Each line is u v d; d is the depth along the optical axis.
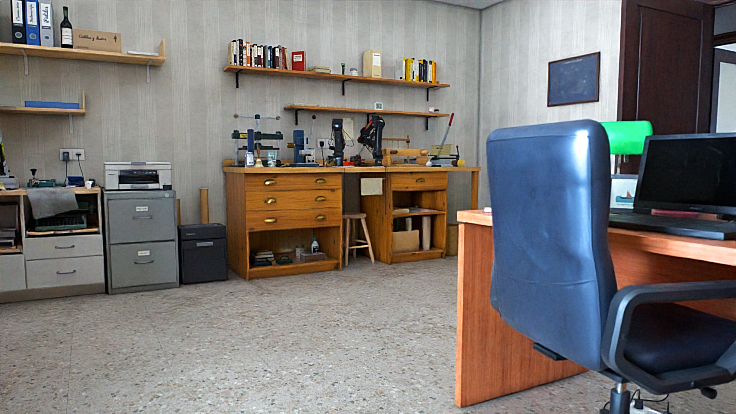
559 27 4.766
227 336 2.755
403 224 5.394
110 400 2.009
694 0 3.473
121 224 3.577
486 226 1.933
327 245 4.620
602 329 1.136
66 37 3.631
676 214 1.559
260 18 4.542
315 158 4.904
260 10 4.536
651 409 1.857
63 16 3.836
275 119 4.685
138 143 4.158
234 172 4.218
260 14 4.539
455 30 5.551
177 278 3.802
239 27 4.462
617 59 4.262
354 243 4.974
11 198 3.756
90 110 3.975
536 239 1.273
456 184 5.733
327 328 2.894
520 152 1.281
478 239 1.920
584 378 2.227
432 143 5.532
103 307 3.288
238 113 4.521
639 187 1.626
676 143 1.552
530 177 1.255
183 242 3.862
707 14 3.558
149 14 4.115
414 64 5.110
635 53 3.221
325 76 4.701
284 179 4.092
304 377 2.236
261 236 4.673
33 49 3.544
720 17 4.694
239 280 4.050
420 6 5.316
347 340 2.700
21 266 3.345
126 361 2.403
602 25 4.370
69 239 3.464
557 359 1.309
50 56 3.786
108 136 4.050
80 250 3.502
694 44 3.520
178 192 4.337
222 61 4.418
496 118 5.554
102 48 3.752
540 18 4.959
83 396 2.041
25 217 3.409
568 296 1.191
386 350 2.559
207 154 4.424
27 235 3.371
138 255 3.644
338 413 1.916
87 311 3.198
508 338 2.037
